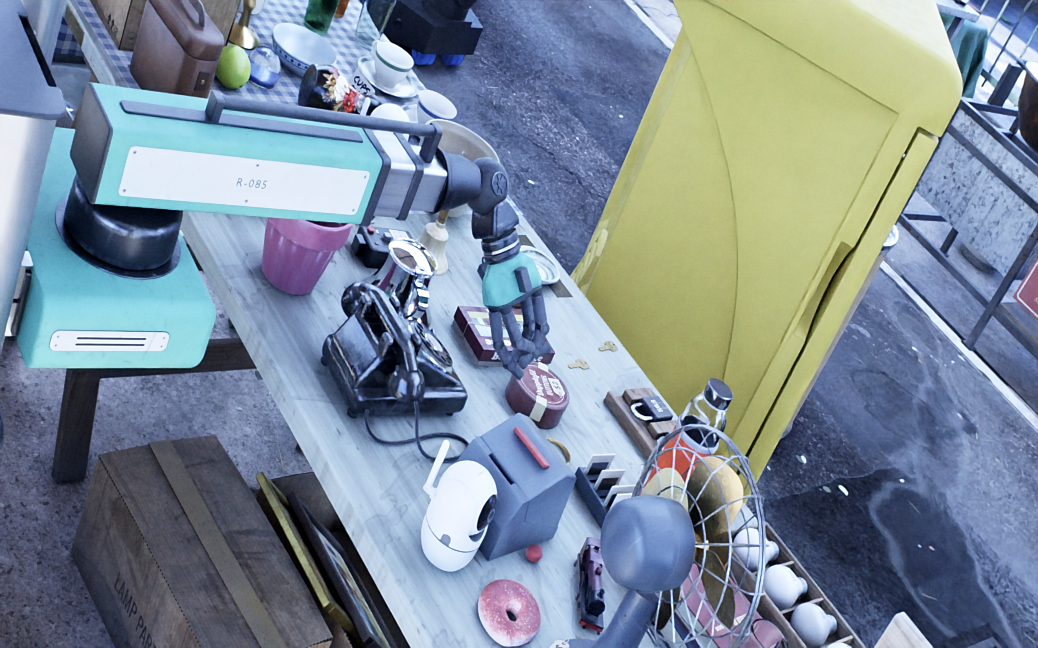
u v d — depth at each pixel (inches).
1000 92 224.57
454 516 66.86
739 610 74.32
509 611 68.97
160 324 62.92
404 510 70.96
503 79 208.57
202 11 86.66
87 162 61.46
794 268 118.24
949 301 229.93
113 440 110.02
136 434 111.81
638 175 118.71
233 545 95.01
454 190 74.33
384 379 74.78
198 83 87.04
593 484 79.44
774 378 121.87
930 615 150.44
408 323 78.36
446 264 91.66
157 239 63.19
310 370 76.13
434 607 66.55
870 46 109.21
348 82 104.55
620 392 90.73
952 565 161.40
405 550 68.66
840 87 111.54
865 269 116.40
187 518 94.83
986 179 215.20
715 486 62.36
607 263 122.41
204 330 64.63
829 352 159.86
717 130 115.74
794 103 112.81
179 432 114.47
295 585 94.63
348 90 97.77
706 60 112.95
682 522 61.19
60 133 69.20
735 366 122.89
